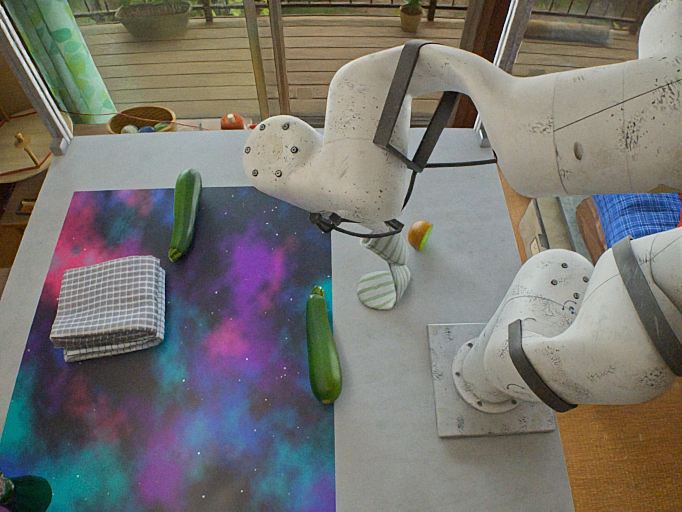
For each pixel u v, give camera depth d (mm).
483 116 319
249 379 772
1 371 767
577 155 286
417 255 898
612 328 378
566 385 426
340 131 398
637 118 256
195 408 746
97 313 753
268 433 728
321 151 413
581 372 401
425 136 431
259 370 780
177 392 758
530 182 314
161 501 673
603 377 387
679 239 381
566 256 517
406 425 738
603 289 411
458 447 721
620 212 1391
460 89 375
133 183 980
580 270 503
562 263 507
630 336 368
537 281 506
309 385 768
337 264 885
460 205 960
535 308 485
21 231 1686
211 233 916
